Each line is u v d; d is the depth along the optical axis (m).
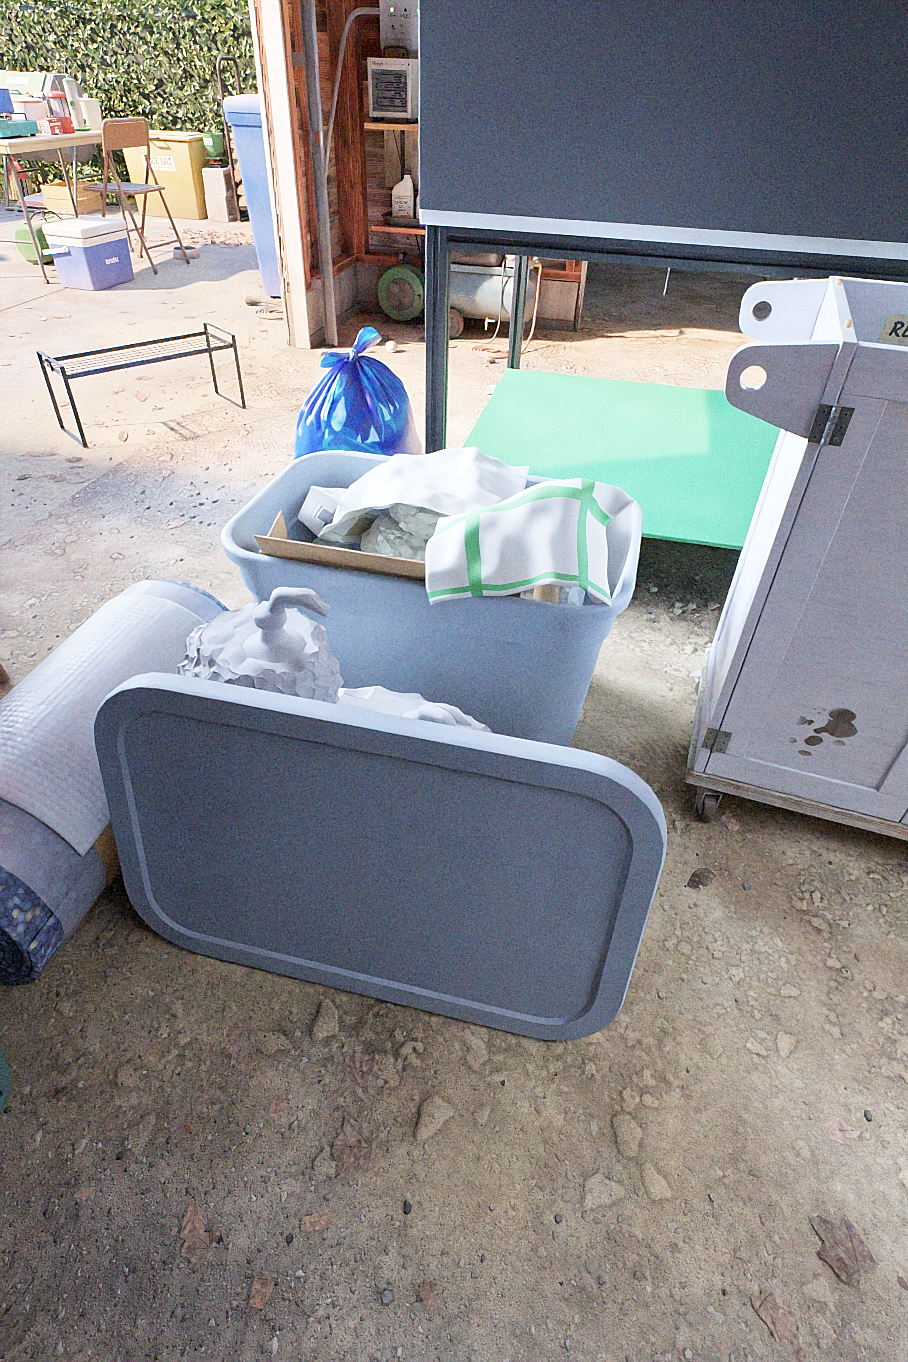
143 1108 1.031
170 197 6.443
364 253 4.108
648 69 1.268
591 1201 0.960
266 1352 0.842
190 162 6.224
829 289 1.146
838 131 1.262
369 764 0.935
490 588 1.195
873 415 0.932
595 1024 1.064
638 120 1.313
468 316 3.917
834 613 1.112
